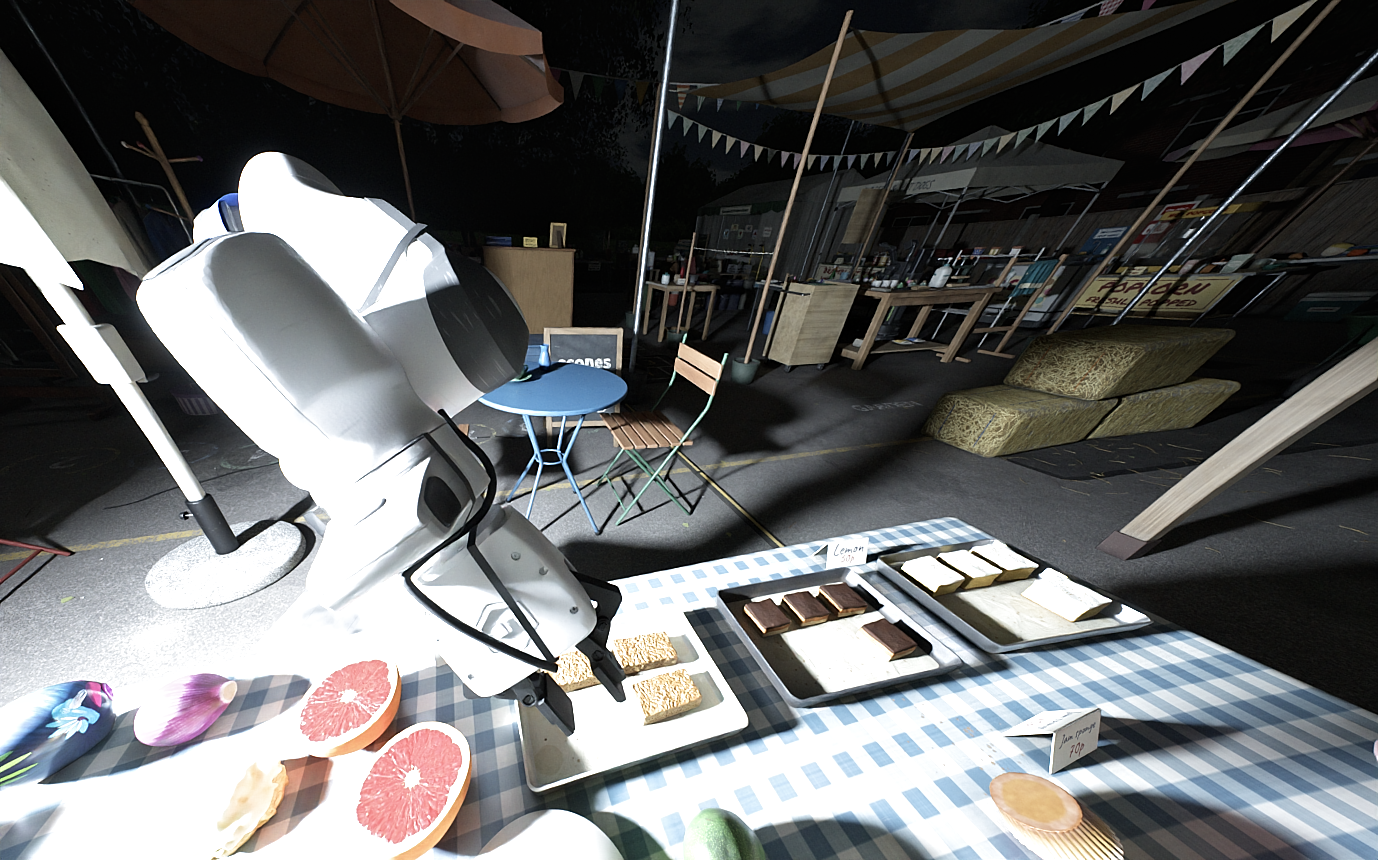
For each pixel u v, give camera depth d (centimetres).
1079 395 281.4
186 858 40.1
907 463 274.8
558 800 43.5
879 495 238.7
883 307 436.2
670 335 520.3
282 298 19.3
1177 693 59.7
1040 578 75.7
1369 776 54.2
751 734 50.0
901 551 81.1
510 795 43.7
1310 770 53.7
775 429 316.7
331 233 36.8
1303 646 165.5
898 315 581.8
